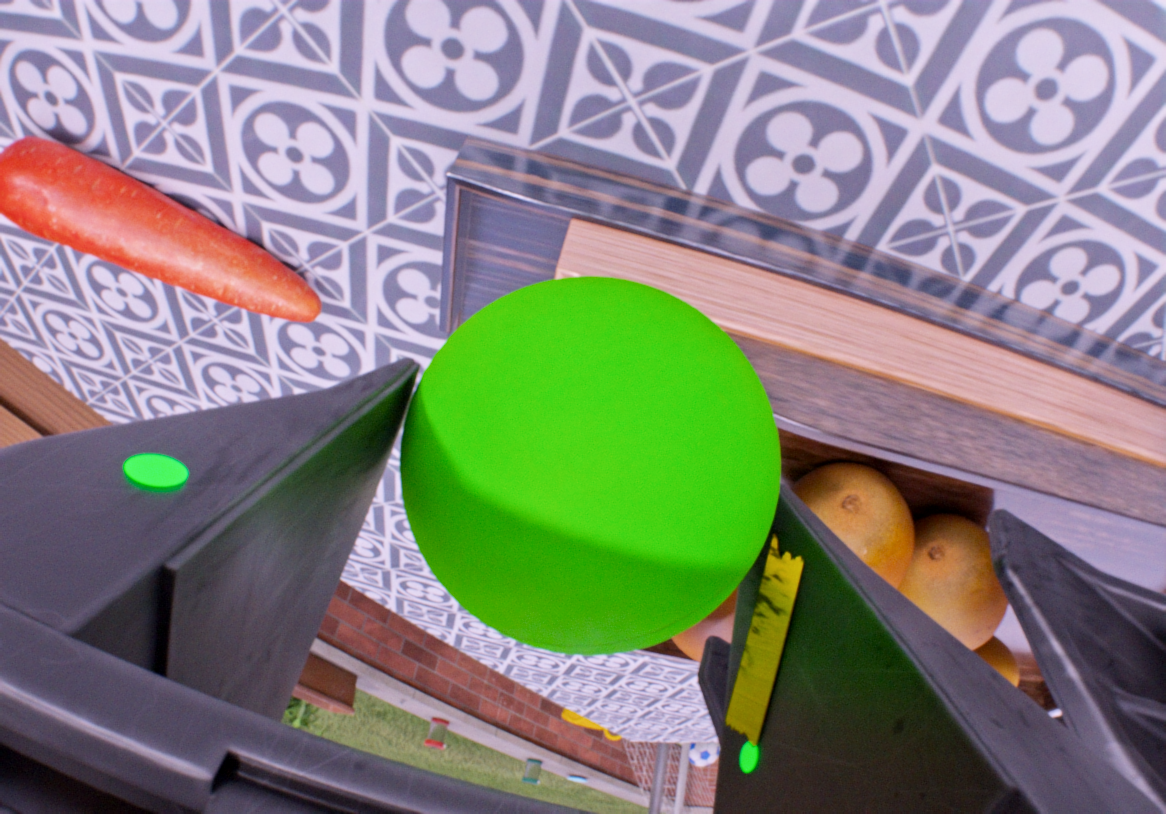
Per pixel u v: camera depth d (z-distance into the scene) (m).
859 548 0.196
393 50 0.202
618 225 0.212
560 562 0.084
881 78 0.183
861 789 0.066
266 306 0.273
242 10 0.194
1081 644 0.092
